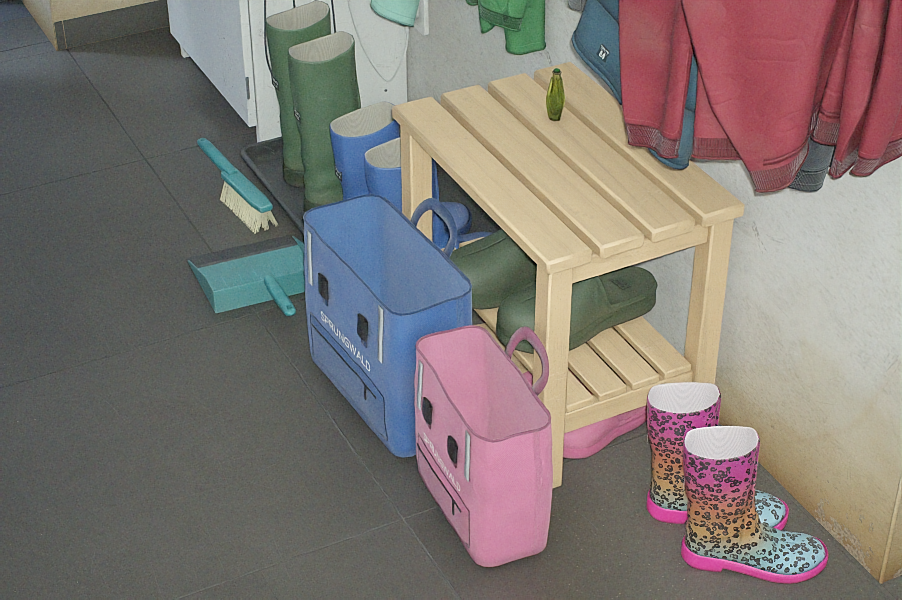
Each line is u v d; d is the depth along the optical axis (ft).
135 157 11.392
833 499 8.340
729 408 9.009
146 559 8.290
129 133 11.653
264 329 9.823
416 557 8.305
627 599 8.078
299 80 10.109
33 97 12.063
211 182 11.135
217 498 8.649
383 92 11.691
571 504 8.617
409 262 9.150
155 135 11.631
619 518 8.534
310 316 9.303
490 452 7.771
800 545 8.192
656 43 7.215
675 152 7.260
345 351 9.002
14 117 11.830
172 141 11.566
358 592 8.112
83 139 11.585
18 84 12.220
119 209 10.866
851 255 7.655
